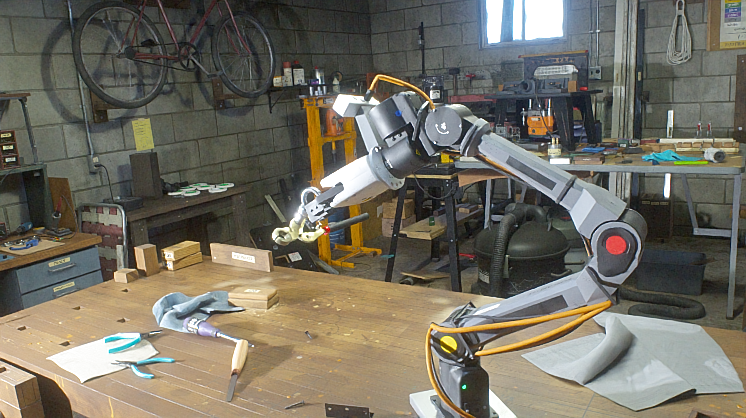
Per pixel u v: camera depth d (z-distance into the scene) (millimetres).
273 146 4977
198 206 3721
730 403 906
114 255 3335
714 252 4408
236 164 4633
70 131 3481
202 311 1467
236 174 4639
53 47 3359
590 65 4966
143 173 3637
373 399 1005
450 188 3817
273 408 997
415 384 1045
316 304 1470
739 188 3189
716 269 4041
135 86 3837
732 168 2754
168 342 1298
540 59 5187
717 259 4246
